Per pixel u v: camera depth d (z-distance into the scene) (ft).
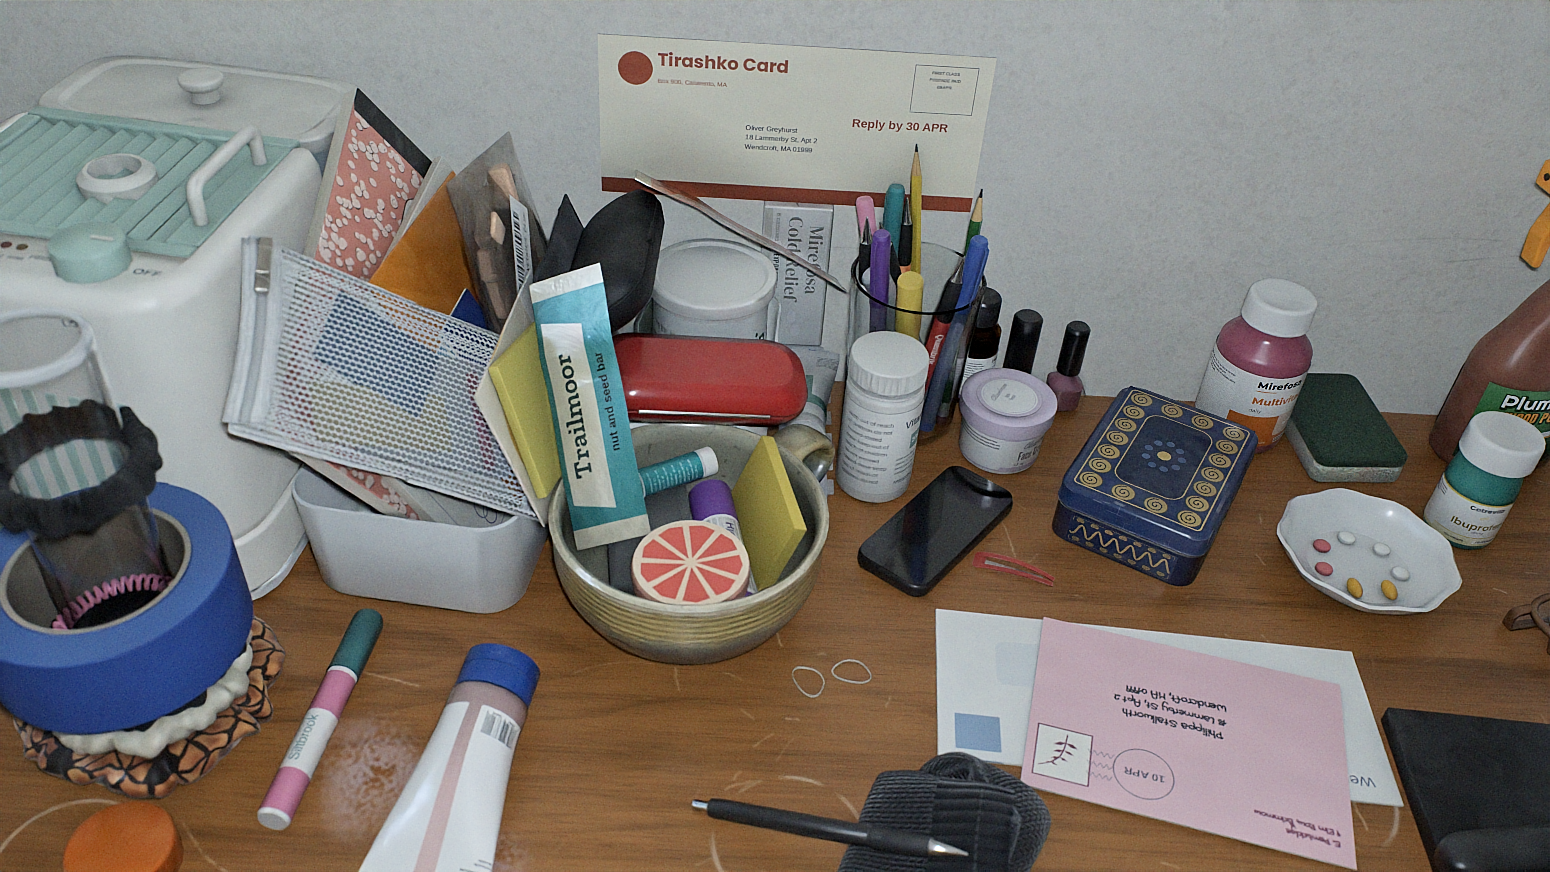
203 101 2.466
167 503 2.085
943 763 2.085
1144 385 3.111
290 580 2.459
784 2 2.534
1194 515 2.537
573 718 2.251
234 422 1.919
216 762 2.071
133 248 2.039
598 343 2.318
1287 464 2.892
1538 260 2.589
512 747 2.102
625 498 2.292
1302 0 2.513
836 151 2.724
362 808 2.091
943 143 2.709
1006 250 2.880
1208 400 2.886
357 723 2.217
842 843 2.092
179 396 2.071
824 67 2.610
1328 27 2.546
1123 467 2.636
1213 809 2.166
